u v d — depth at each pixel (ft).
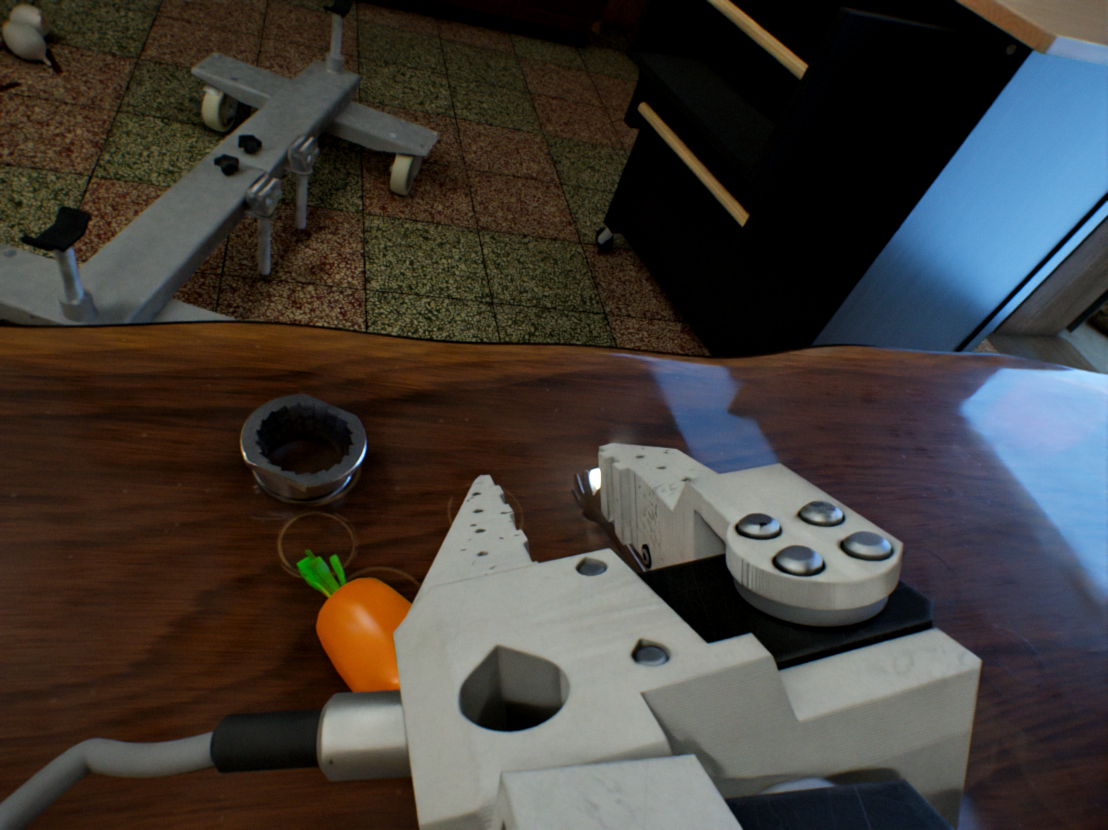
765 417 1.681
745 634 0.272
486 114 7.750
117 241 4.013
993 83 3.378
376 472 1.267
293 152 4.943
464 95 7.900
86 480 1.104
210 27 7.280
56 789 0.299
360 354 1.444
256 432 1.153
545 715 0.277
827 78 3.343
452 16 9.143
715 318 5.303
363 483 1.244
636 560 1.227
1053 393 2.148
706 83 4.384
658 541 0.457
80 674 0.928
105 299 3.714
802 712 0.254
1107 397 2.229
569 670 0.260
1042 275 5.189
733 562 0.311
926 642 0.285
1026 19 3.158
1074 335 8.297
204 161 4.720
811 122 3.525
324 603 1.083
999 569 1.564
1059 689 1.386
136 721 0.912
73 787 0.849
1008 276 5.025
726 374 1.748
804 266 4.523
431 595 0.315
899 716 0.256
